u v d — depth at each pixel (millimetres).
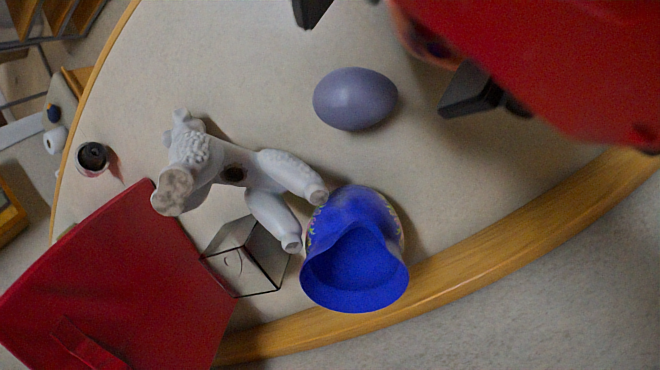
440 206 303
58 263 155
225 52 229
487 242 293
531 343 188
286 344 373
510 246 264
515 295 240
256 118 264
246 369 415
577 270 204
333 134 269
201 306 327
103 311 187
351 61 230
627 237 175
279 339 393
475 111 82
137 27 210
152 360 216
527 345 189
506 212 301
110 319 192
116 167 307
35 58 926
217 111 262
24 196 623
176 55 230
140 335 218
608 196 202
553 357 162
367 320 321
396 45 219
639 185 189
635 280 142
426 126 257
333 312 374
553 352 165
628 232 177
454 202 299
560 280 212
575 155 252
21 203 601
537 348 180
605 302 157
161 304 265
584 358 138
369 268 279
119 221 244
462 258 302
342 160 283
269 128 269
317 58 231
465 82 88
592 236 213
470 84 83
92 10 792
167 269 296
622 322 130
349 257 297
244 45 226
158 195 146
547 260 241
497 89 71
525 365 176
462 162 273
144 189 295
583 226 224
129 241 251
